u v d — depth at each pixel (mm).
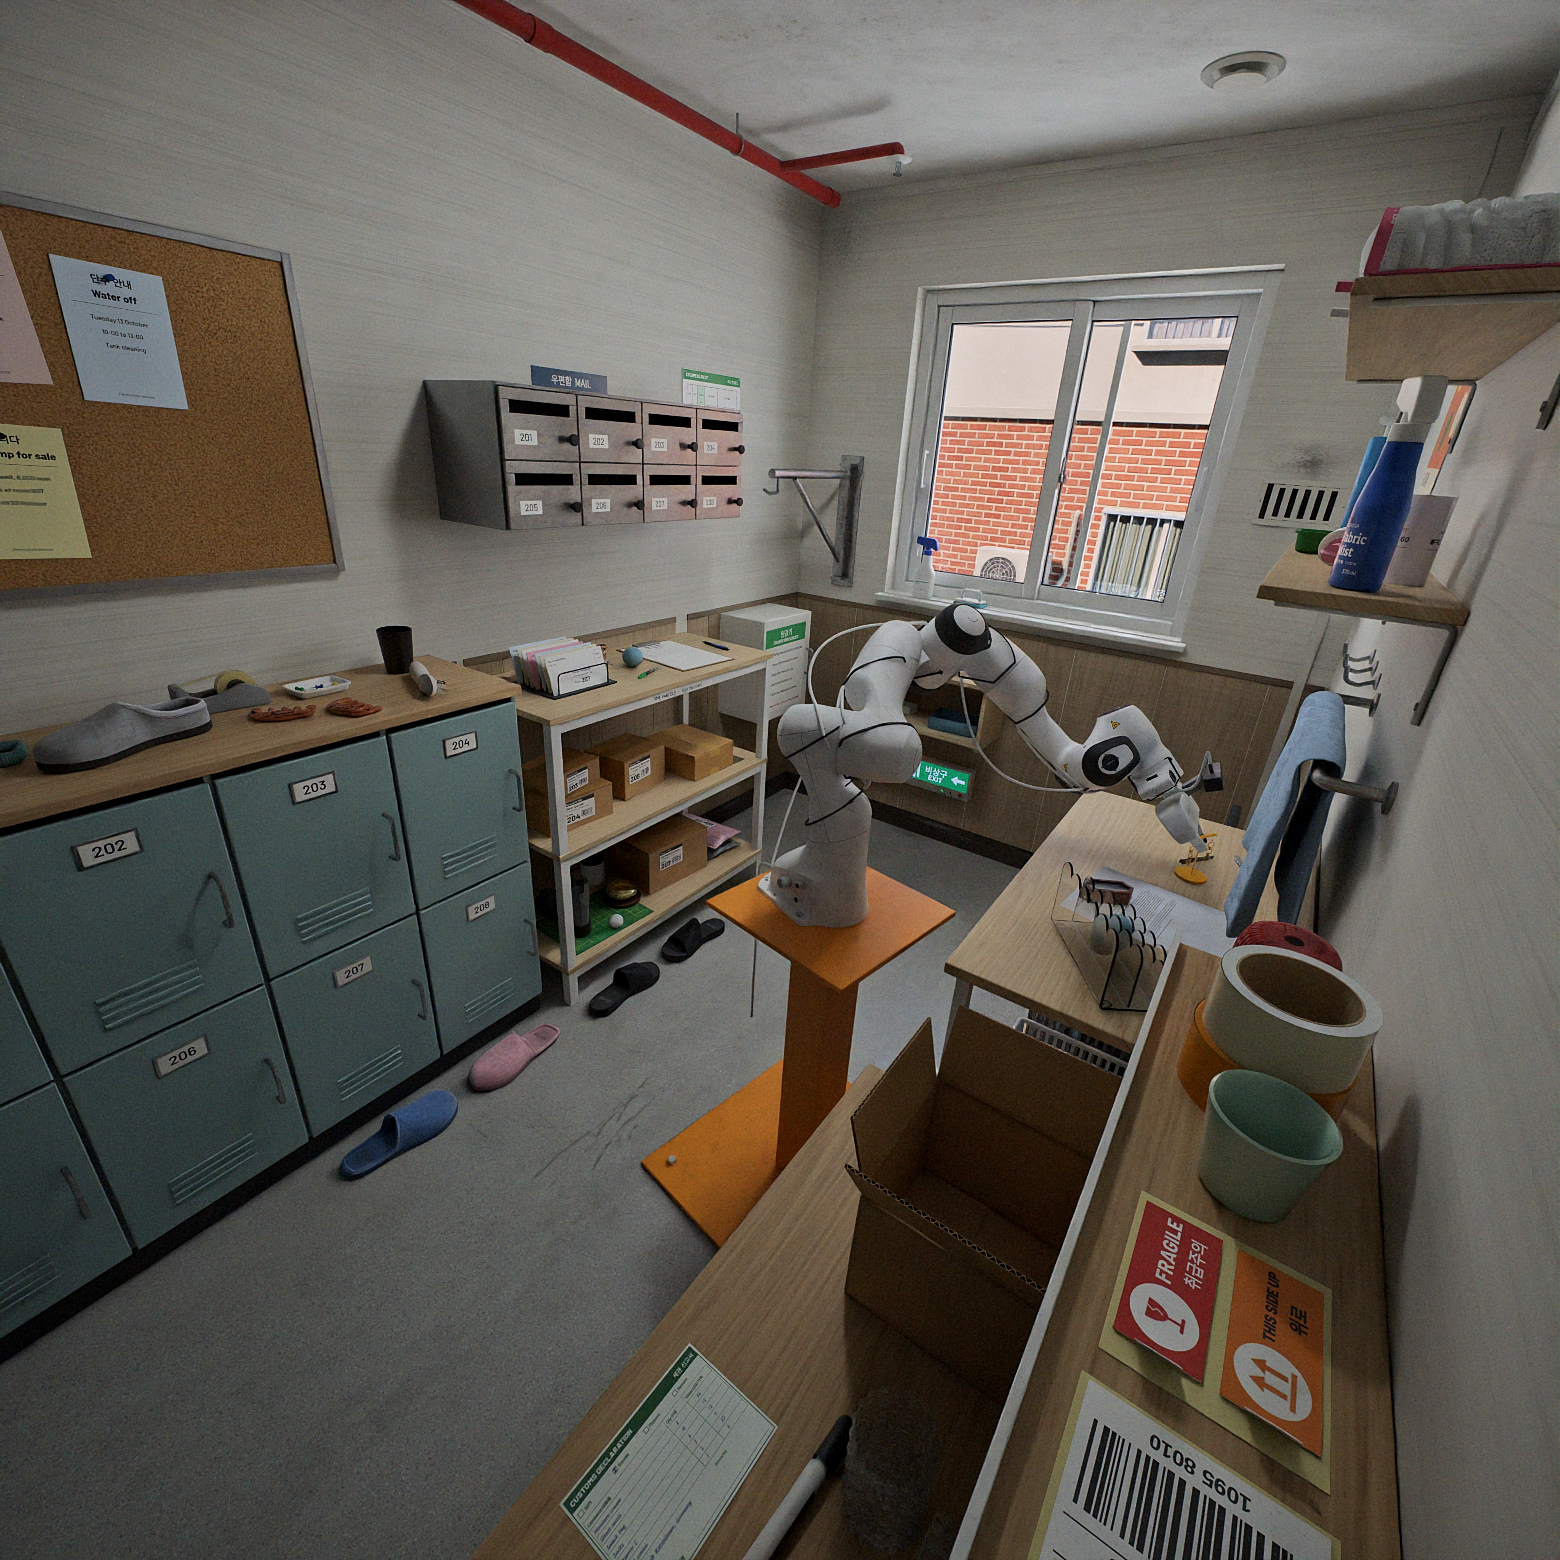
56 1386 1246
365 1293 1407
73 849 1134
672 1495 594
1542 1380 265
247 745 1322
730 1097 1863
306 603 1645
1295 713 2320
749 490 2782
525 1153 1700
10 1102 1163
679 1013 2145
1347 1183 478
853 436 2875
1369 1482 336
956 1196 837
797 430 2921
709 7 1562
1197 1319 394
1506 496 774
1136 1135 503
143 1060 1295
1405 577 921
